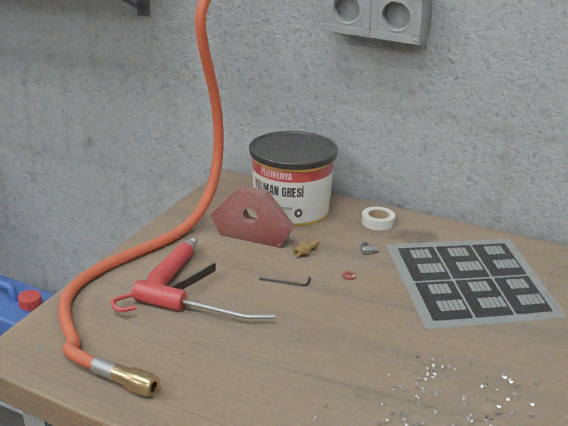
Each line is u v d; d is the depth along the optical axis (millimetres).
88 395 770
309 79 1175
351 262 1031
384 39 1043
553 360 839
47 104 1426
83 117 1399
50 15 1341
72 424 760
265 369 823
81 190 1472
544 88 1024
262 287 970
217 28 1208
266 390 791
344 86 1155
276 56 1184
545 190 1080
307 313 921
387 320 911
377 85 1132
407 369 827
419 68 1093
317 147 1126
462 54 1057
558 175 1063
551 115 1034
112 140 1389
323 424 746
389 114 1142
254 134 1256
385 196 1198
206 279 983
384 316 919
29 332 862
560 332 889
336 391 792
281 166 1070
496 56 1037
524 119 1054
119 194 1433
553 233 1100
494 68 1045
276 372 819
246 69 1215
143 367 817
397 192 1187
